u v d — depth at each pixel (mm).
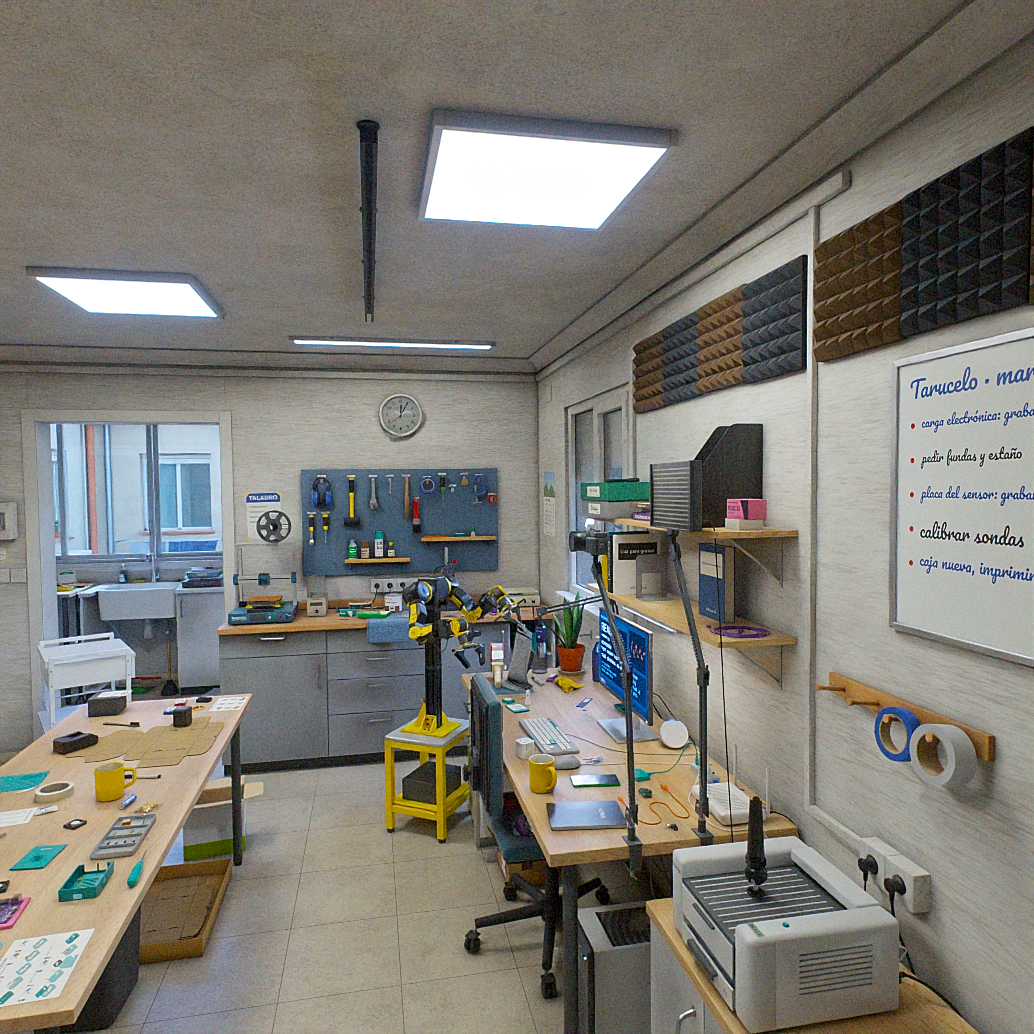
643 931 2059
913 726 1494
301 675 4214
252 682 4162
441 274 2942
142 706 3085
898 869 1576
